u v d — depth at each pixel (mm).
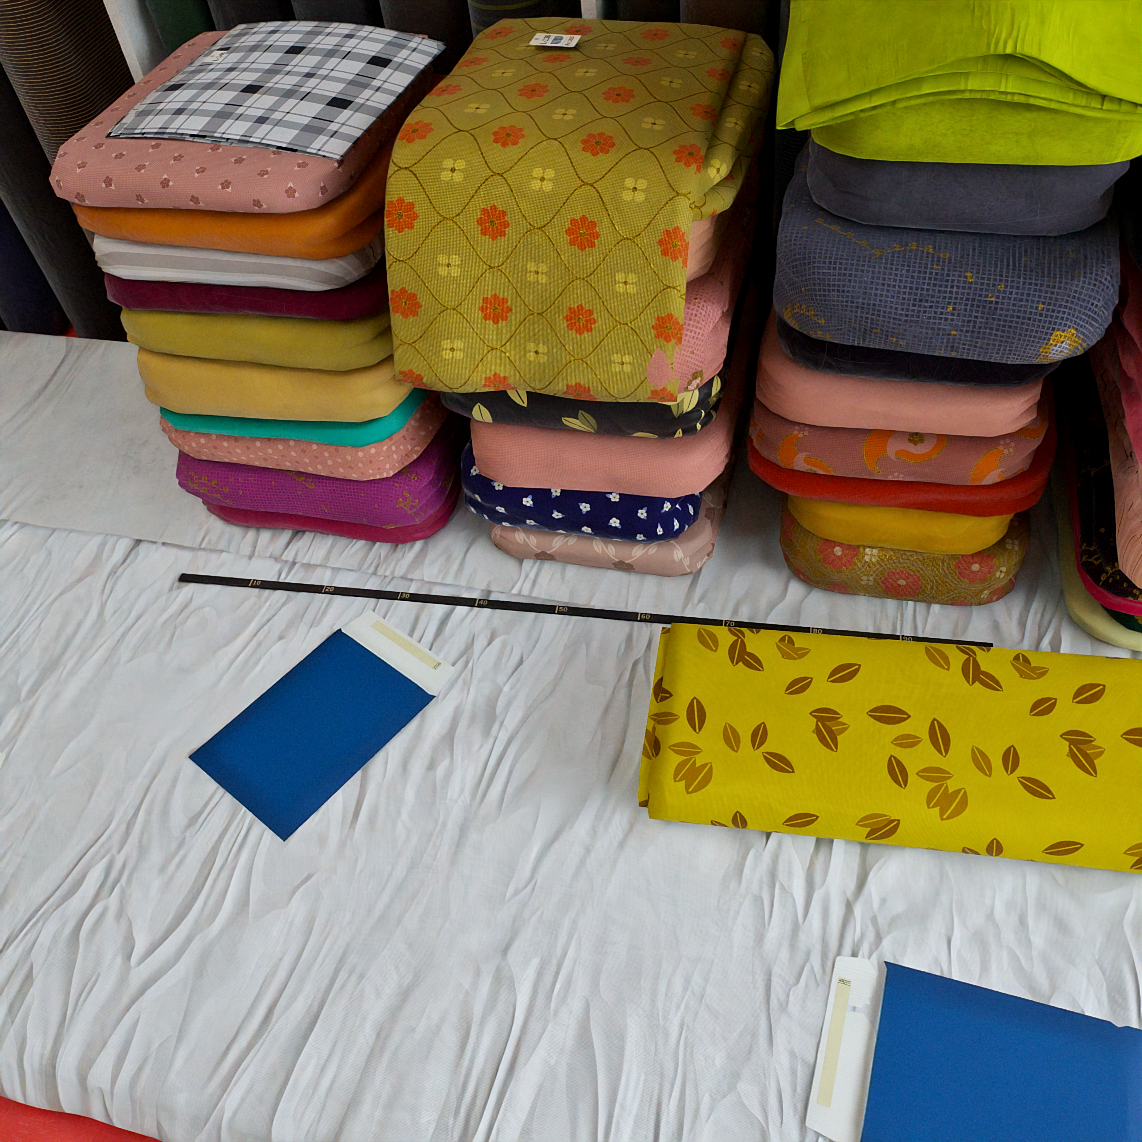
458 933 1061
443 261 1027
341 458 1303
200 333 1226
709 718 1117
